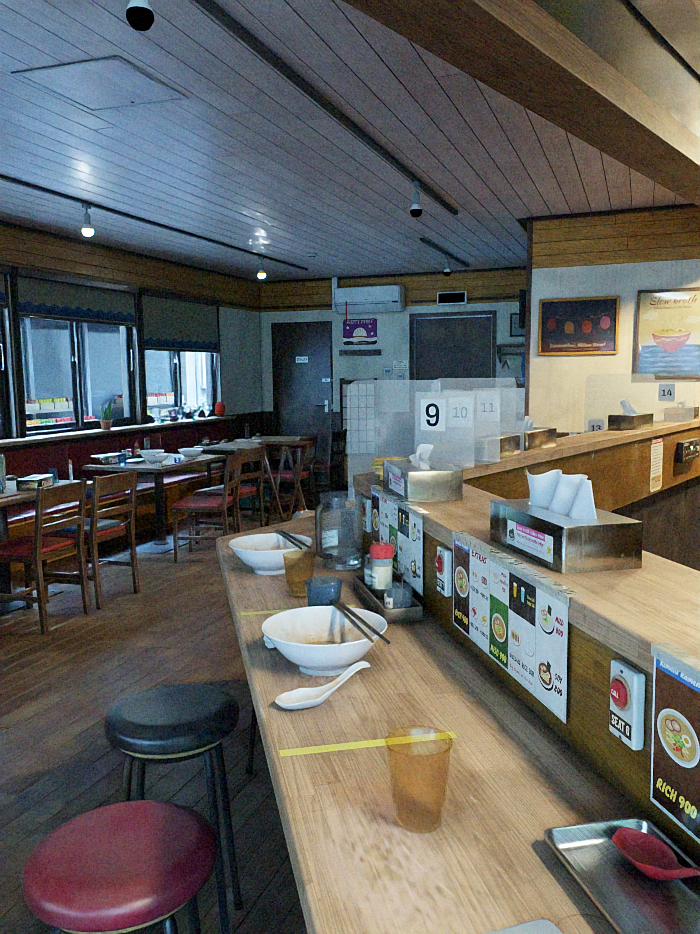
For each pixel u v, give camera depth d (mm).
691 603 997
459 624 1438
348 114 3529
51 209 5490
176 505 5915
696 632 888
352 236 6662
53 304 6410
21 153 4116
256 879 2243
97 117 3548
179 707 1898
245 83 3145
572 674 1041
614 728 919
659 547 4177
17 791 2737
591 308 5875
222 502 5870
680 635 879
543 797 932
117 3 2475
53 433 6518
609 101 2408
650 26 2695
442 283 9079
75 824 1412
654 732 855
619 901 751
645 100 2654
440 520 1565
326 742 1073
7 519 4947
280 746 1063
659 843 810
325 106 3359
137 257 7485
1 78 3090
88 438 6860
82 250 6758
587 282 5871
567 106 2443
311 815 899
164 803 1474
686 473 4381
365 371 9513
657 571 1155
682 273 5652
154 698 1951
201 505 5895
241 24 2623
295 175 4594
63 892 1240
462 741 1072
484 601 1315
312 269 8747
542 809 907
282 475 7511
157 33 2688
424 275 9138
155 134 3797
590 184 4934
